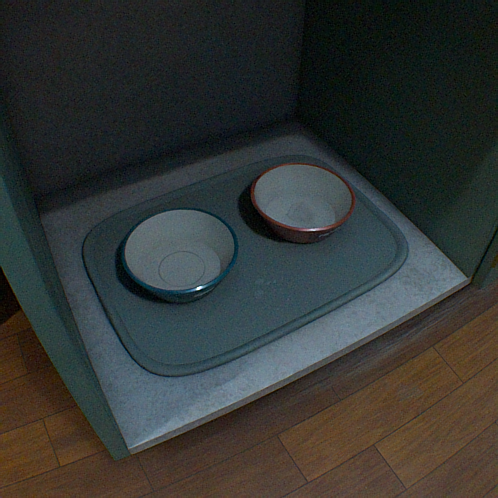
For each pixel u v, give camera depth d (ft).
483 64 1.451
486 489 1.579
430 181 1.935
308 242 1.998
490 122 1.531
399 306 1.822
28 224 0.956
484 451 1.696
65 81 1.892
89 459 1.669
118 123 2.177
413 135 1.925
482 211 1.724
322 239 2.012
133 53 1.969
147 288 1.672
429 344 2.059
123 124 2.195
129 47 1.939
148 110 2.213
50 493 1.555
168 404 1.532
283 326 1.727
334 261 1.958
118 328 1.693
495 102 1.475
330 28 2.116
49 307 0.855
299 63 2.453
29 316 0.843
